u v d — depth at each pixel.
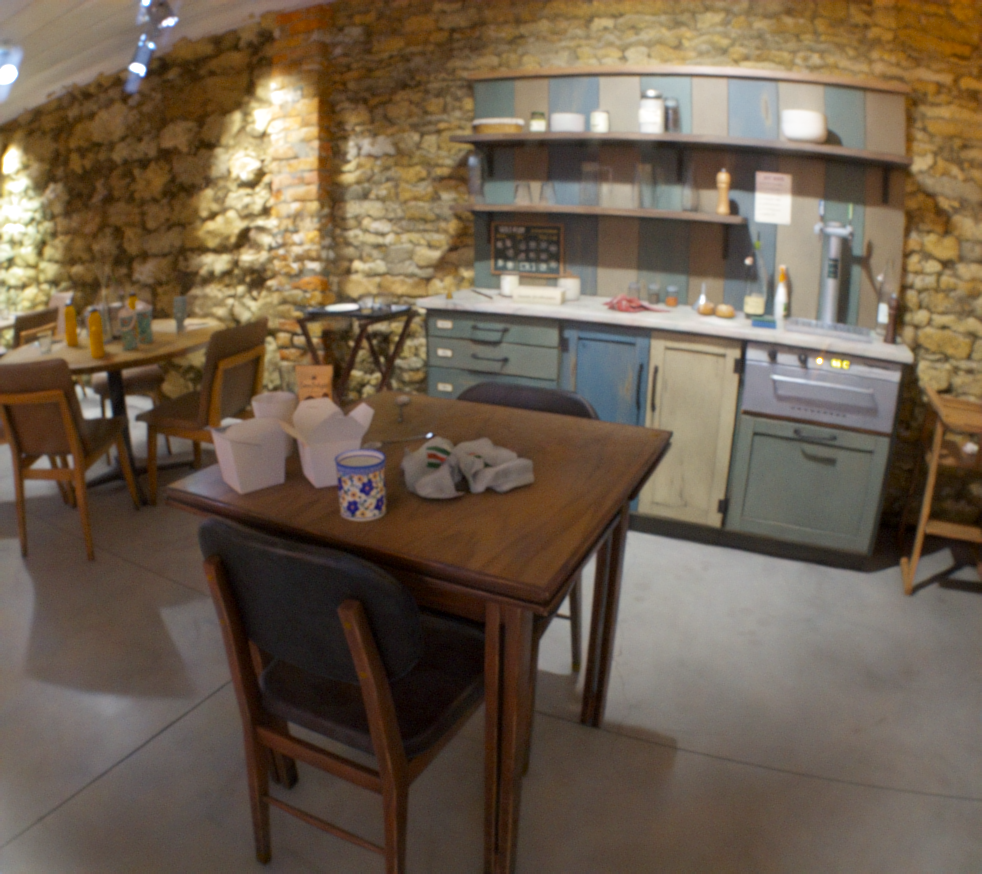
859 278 2.573
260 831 1.280
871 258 2.522
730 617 2.276
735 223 2.535
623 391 2.733
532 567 0.993
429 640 1.397
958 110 2.171
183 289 4.514
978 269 2.346
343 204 3.697
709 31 2.576
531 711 1.572
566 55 2.905
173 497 1.273
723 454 2.608
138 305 3.005
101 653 2.015
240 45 3.692
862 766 1.526
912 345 2.585
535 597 0.956
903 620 2.158
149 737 1.674
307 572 0.970
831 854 1.269
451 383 3.070
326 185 3.668
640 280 3.027
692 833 1.401
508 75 2.953
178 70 3.953
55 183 4.920
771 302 2.787
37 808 1.348
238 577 1.074
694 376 2.583
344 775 1.153
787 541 2.599
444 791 1.570
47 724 1.653
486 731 1.160
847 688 1.848
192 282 4.419
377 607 0.974
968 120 2.161
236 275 4.258
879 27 2.215
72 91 4.497
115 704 1.786
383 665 1.038
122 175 4.502
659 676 1.992
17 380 2.339
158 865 1.264
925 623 2.122
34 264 5.315
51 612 2.209
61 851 1.238
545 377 2.860
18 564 2.517
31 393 2.364
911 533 2.806
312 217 3.684
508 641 1.075
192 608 2.318
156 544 2.765
